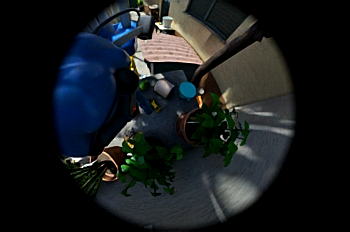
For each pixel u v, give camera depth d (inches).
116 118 2.21
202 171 7.22
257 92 16.64
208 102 50.26
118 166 6.23
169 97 15.41
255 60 12.54
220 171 5.73
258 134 6.59
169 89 12.37
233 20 10.26
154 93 14.75
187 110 15.92
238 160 5.57
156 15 45.94
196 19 21.10
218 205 2.08
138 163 3.82
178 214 2.27
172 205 3.30
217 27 18.11
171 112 14.97
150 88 14.71
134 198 4.17
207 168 7.36
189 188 5.13
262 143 4.77
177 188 5.57
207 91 47.16
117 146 10.31
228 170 5.18
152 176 4.23
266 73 10.77
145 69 49.97
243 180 2.94
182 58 28.03
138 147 4.01
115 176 5.98
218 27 17.66
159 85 12.21
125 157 10.24
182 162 11.23
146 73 49.63
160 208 3.03
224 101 36.11
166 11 35.50
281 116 4.56
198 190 4.46
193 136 9.44
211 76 38.30
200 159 10.12
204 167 7.83
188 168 9.00
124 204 3.00
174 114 15.05
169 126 14.38
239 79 22.87
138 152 4.58
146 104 5.21
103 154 6.46
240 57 17.52
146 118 13.52
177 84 16.45
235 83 25.74
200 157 10.67
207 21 19.57
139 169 5.93
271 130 4.88
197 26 25.08
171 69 32.40
